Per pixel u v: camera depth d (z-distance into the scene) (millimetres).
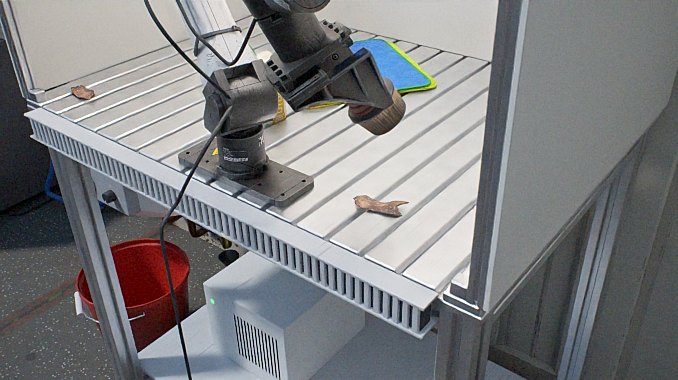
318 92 701
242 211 828
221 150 857
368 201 824
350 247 756
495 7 1167
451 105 1067
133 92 1136
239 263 1481
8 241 2299
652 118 994
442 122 1017
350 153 953
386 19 1325
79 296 1737
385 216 807
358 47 1271
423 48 1285
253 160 861
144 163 934
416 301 682
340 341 1508
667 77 984
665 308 1336
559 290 1478
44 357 1837
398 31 1320
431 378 1445
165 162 929
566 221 788
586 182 804
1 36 2236
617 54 730
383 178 882
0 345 1879
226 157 856
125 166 941
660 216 1239
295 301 1372
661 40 876
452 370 765
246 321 1380
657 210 1236
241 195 853
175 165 922
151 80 1178
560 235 853
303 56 698
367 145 960
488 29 1194
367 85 722
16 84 2283
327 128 1007
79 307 1700
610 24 674
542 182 664
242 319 1387
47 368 1803
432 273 714
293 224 809
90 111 1075
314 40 695
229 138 840
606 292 1261
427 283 701
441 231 787
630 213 1272
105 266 1319
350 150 951
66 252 2239
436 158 924
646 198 1239
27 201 2512
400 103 769
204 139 985
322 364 1475
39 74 1133
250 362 1448
